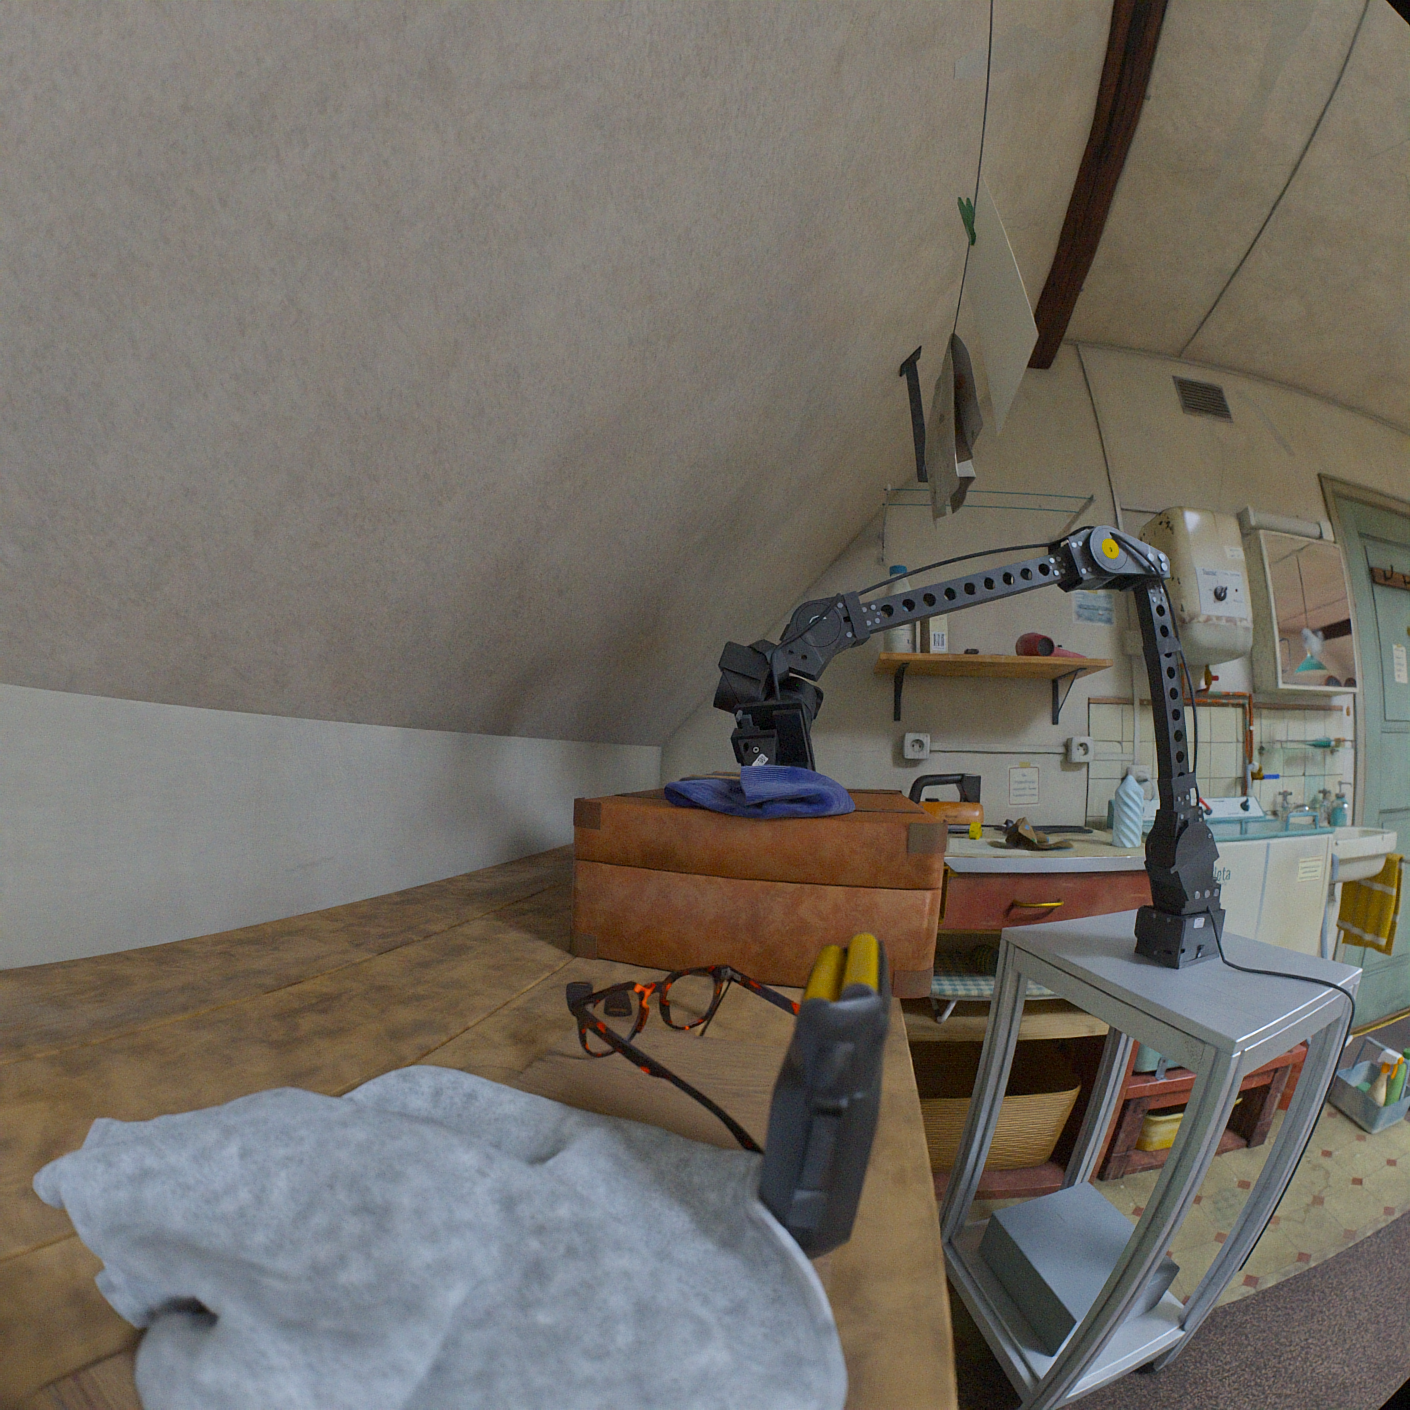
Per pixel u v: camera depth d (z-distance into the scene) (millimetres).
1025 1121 951
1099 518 1441
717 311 538
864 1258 152
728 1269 145
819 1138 151
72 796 278
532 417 487
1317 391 1126
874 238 594
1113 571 566
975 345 1154
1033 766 1449
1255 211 634
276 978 350
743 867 478
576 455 571
